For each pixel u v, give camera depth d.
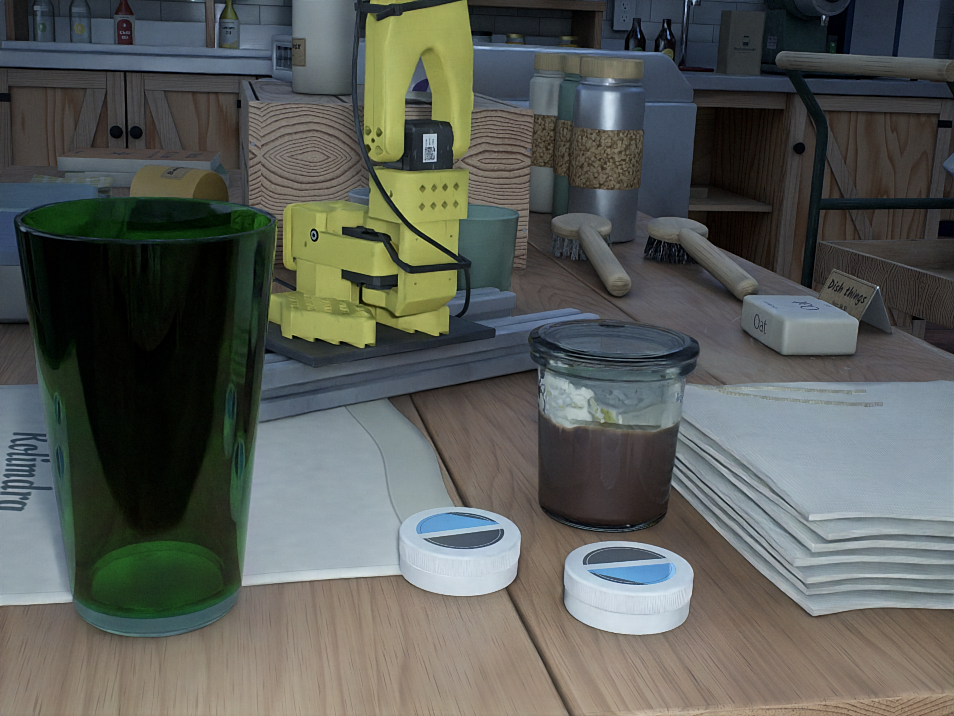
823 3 3.837
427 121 0.709
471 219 0.939
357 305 0.758
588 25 3.910
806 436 0.584
